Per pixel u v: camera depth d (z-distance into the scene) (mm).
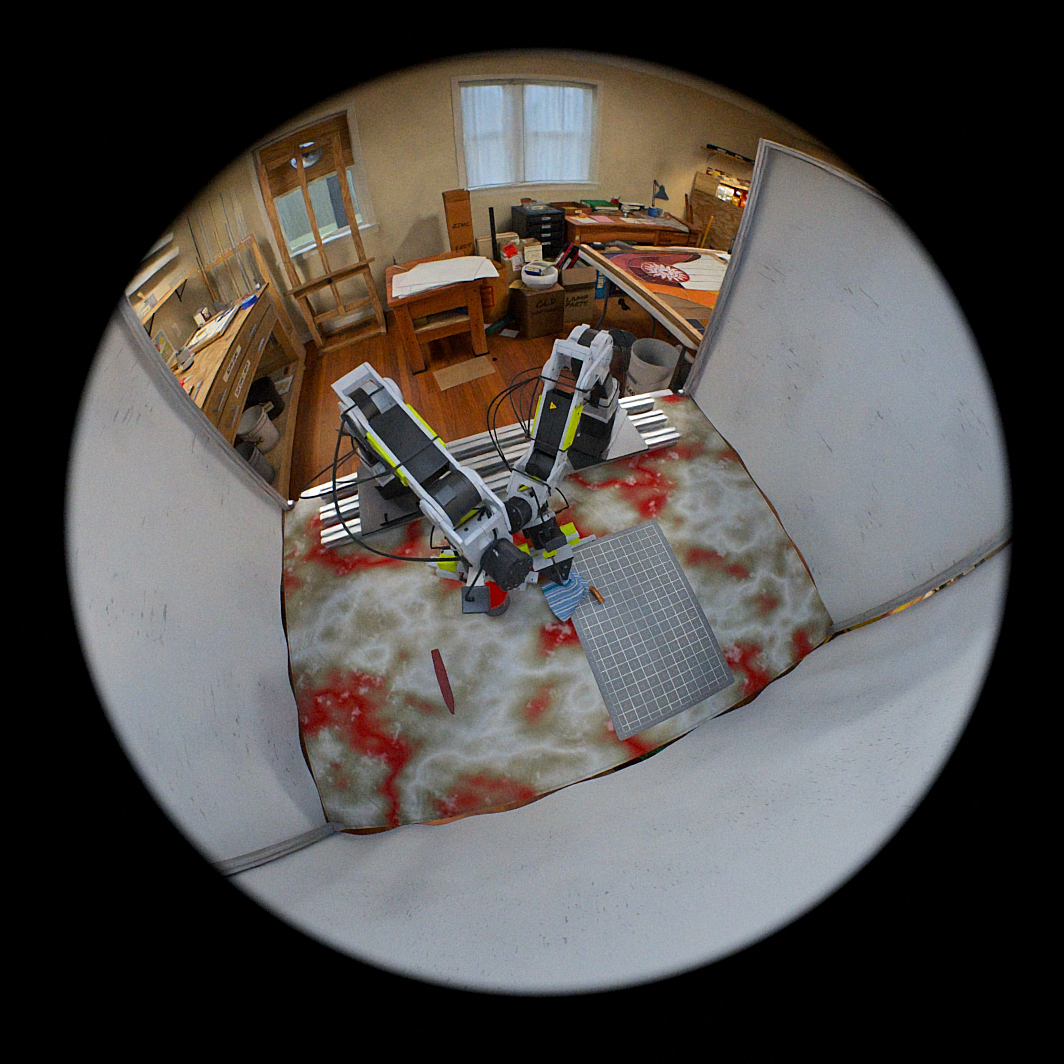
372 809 536
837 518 660
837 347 506
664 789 412
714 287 1539
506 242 2154
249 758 409
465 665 700
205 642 427
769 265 566
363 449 578
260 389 1880
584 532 847
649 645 715
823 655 601
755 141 1617
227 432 1230
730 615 741
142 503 334
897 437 436
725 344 836
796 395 676
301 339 2576
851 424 550
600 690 672
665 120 1550
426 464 429
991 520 223
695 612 746
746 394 841
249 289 1886
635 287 1462
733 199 2253
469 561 454
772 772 292
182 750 256
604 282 2628
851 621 627
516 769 598
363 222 1994
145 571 319
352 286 2400
